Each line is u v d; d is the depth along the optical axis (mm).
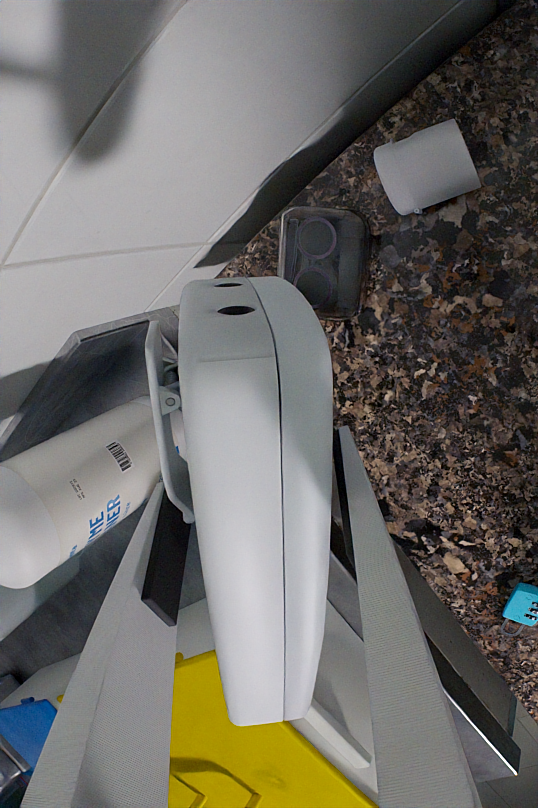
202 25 179
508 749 460
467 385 359
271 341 75
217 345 74
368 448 407
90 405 524
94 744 62
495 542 384
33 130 173
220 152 291
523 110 286
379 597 67
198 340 75
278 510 82
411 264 351
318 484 81
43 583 686
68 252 276
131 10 148
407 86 366
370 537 77
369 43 271
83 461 362
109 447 387
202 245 412
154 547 99
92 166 221
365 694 424
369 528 79
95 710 66
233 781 405
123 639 80
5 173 183
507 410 352
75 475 350
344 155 345
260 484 79
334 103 323
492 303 335
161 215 316
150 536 101
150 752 72
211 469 77
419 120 317
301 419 76
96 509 358
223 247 446
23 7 119
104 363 470
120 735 68
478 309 341
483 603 404
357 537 79
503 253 322
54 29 135
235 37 199
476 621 412
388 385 385
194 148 268
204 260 444
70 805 52
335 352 394
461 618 417
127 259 338
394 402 387
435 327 357
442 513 397
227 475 78
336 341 391
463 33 326
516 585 382
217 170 310
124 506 390
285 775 367
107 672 72
